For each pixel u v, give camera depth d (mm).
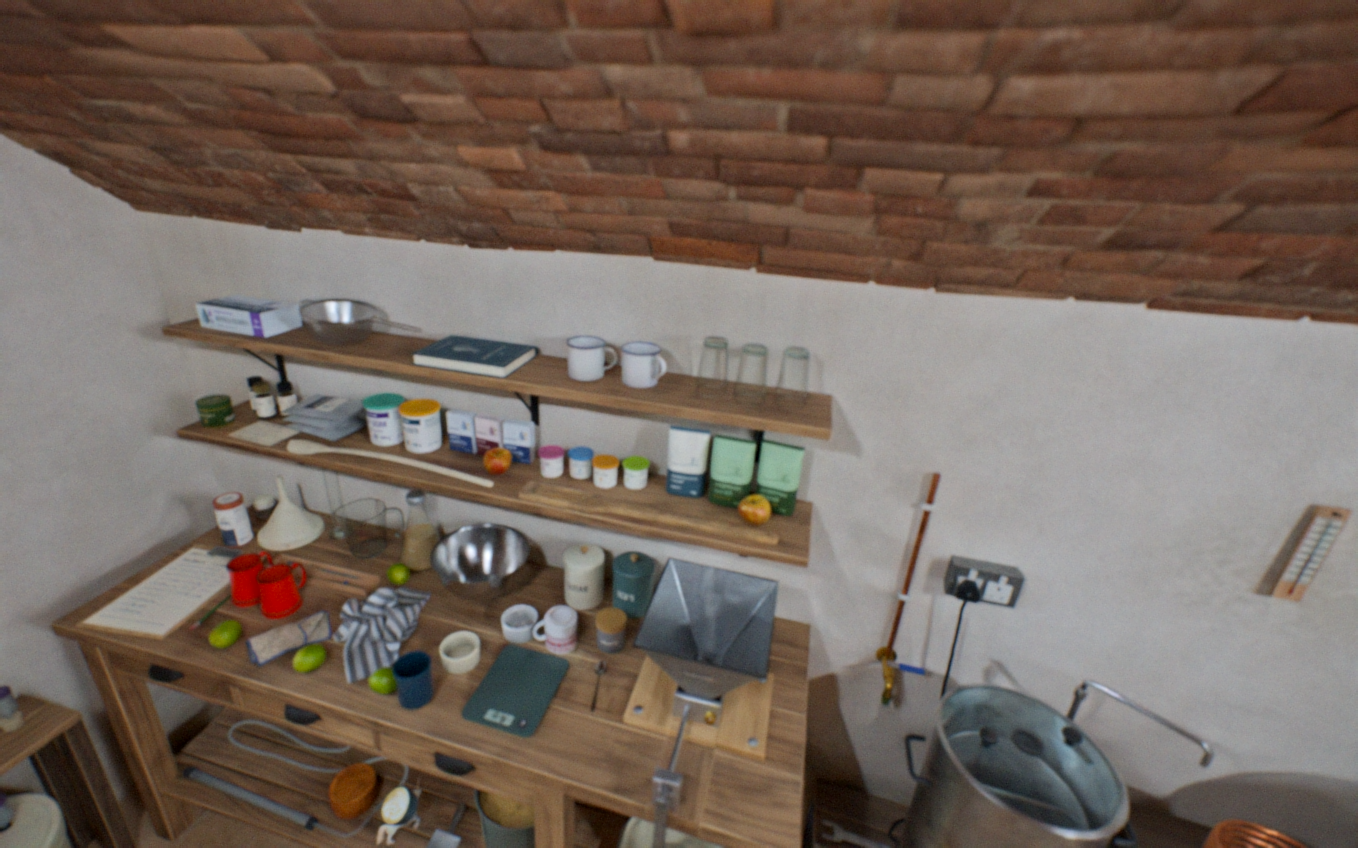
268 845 1848
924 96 731
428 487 1480
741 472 1379
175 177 1450
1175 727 1187
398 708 1314
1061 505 1312
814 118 819
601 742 1259
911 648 1552
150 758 1733
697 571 1401
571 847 1386
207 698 1523
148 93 1115
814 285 1286
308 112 1066
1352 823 1402
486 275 1495
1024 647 1462
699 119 870
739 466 1374
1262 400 1142
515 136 1010
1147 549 1297
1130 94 668
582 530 1710
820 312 1303
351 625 1498
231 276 1724
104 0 838
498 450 1516
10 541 1578
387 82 919
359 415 1699
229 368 1863
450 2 713
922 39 644
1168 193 847
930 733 1635
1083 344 1185
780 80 756
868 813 1699
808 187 1000
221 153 1295
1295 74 621
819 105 795
